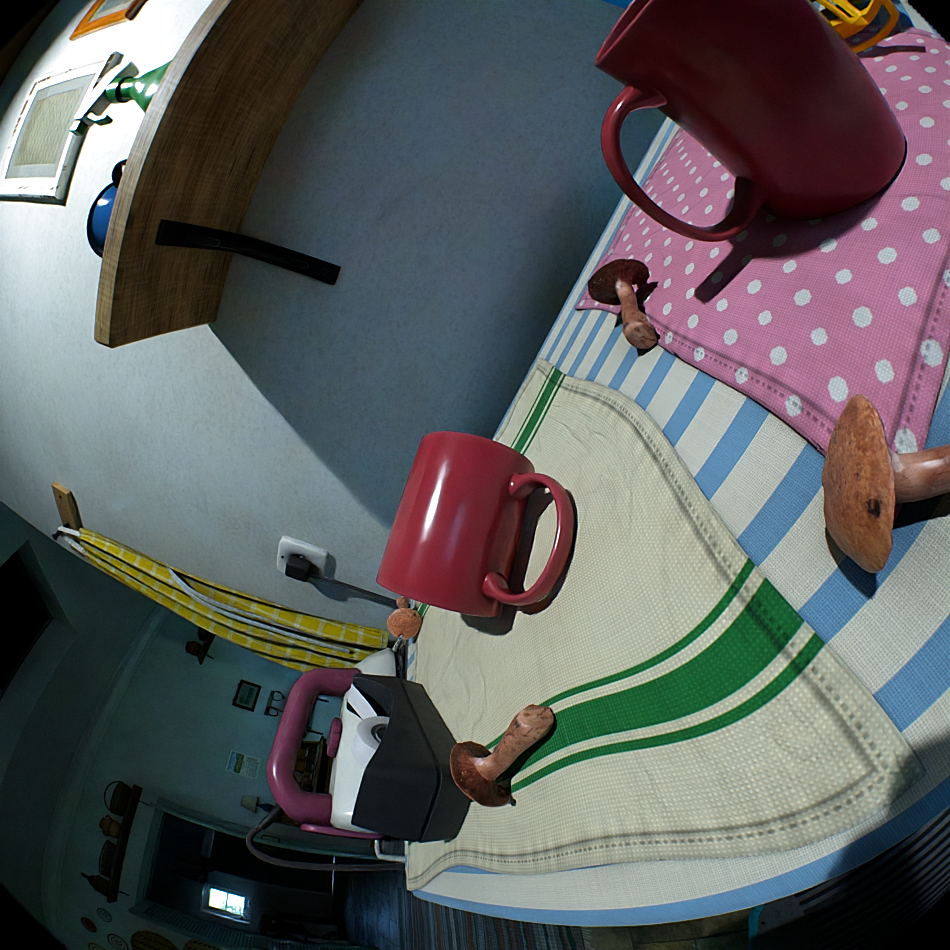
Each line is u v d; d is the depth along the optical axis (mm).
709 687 72
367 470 437
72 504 393
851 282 58
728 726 61
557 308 360
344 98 217
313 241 295
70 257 216
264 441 400
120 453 372
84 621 1524
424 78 216
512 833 103
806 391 72
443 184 283
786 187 66
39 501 381
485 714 170
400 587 168
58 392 300
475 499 180
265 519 459
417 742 167
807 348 74
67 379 296
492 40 193
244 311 319
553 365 268
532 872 80
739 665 67
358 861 2233
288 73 164
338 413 395
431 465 191
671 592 101
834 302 65
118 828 800
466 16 172
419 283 334
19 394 274
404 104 230
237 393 364
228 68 107
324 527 475
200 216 199
